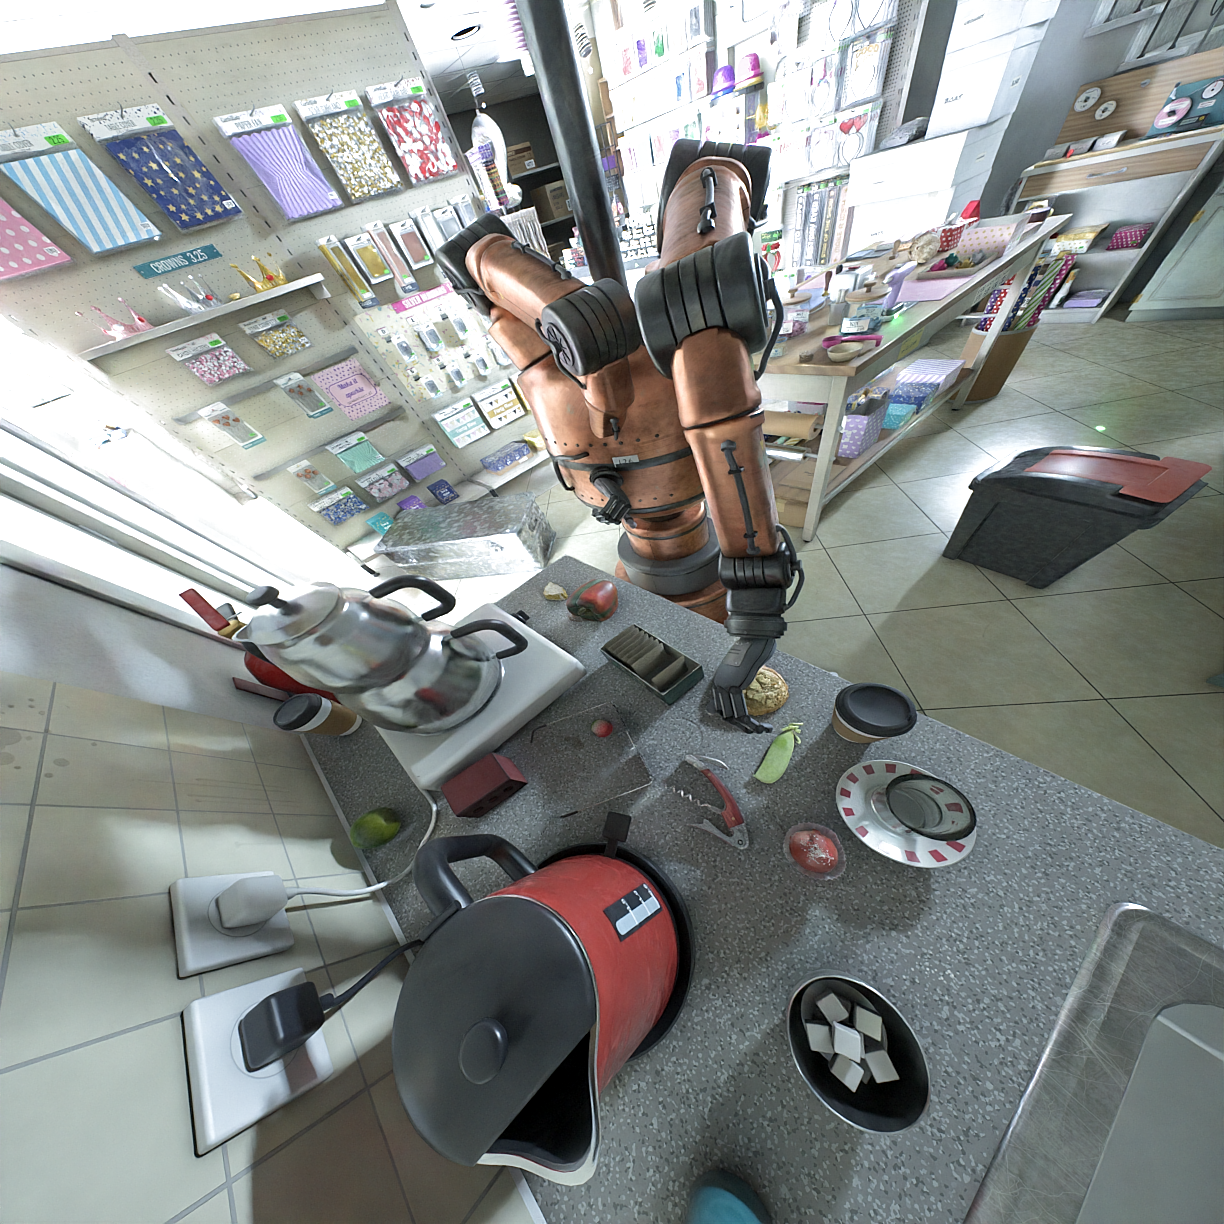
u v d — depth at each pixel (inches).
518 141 204.27
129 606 25.44
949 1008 12.16
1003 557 55.75
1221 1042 13.29
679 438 26.30
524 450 105.71
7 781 12.04
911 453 81.35
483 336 91.19
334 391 79.52
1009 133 93.53
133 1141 7.94
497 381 98.89
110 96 49.49
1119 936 12.25
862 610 59.28
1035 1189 9.90
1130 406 75.72
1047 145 91.80
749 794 17.35
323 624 14.14
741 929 14.46
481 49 127.72
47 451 41.10
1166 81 77.67
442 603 17.02
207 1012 10.13
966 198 84.32
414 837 19.46
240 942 12.08
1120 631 48.86
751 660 16.64
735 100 102.08
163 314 61.13
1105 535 44.37
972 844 13.98
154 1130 8.23
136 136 51.97
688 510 39.77
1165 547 54.89
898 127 82.73
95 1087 8.21
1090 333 96.45
